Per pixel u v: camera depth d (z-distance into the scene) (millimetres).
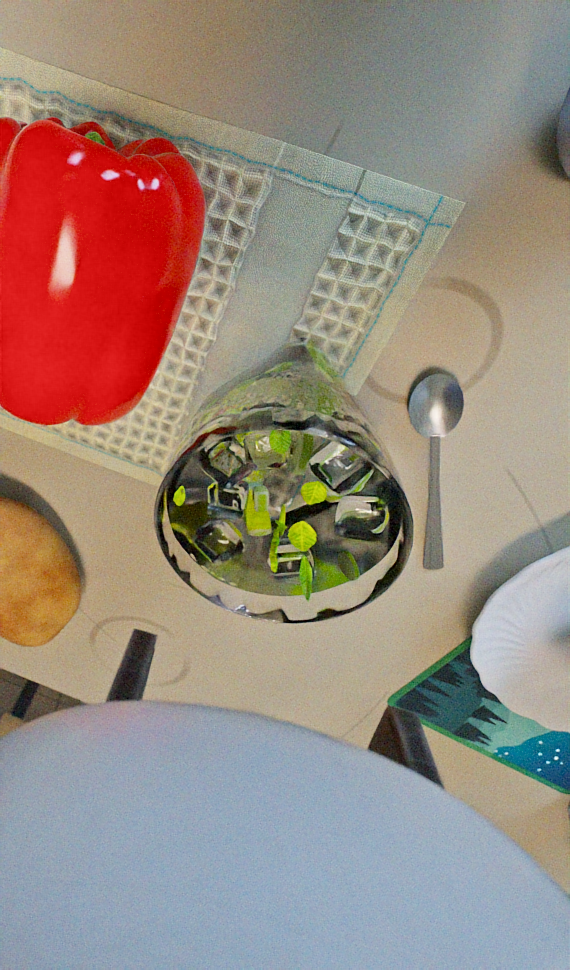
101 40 205
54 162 157
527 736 341
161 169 167
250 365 255
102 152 160
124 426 291
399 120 196
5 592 319
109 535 340
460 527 276
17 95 220
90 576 364
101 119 217
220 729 54
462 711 343
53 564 325
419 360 238
